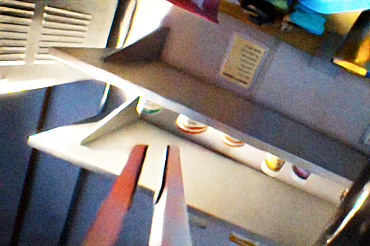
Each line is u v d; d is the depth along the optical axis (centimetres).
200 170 65.4
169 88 52.1
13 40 43.8
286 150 48.6
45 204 87.2
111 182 83.6
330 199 81.2
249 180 71.6
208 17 10.9
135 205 85.5
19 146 81.8
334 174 48.5
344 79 71.1
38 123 77.1
